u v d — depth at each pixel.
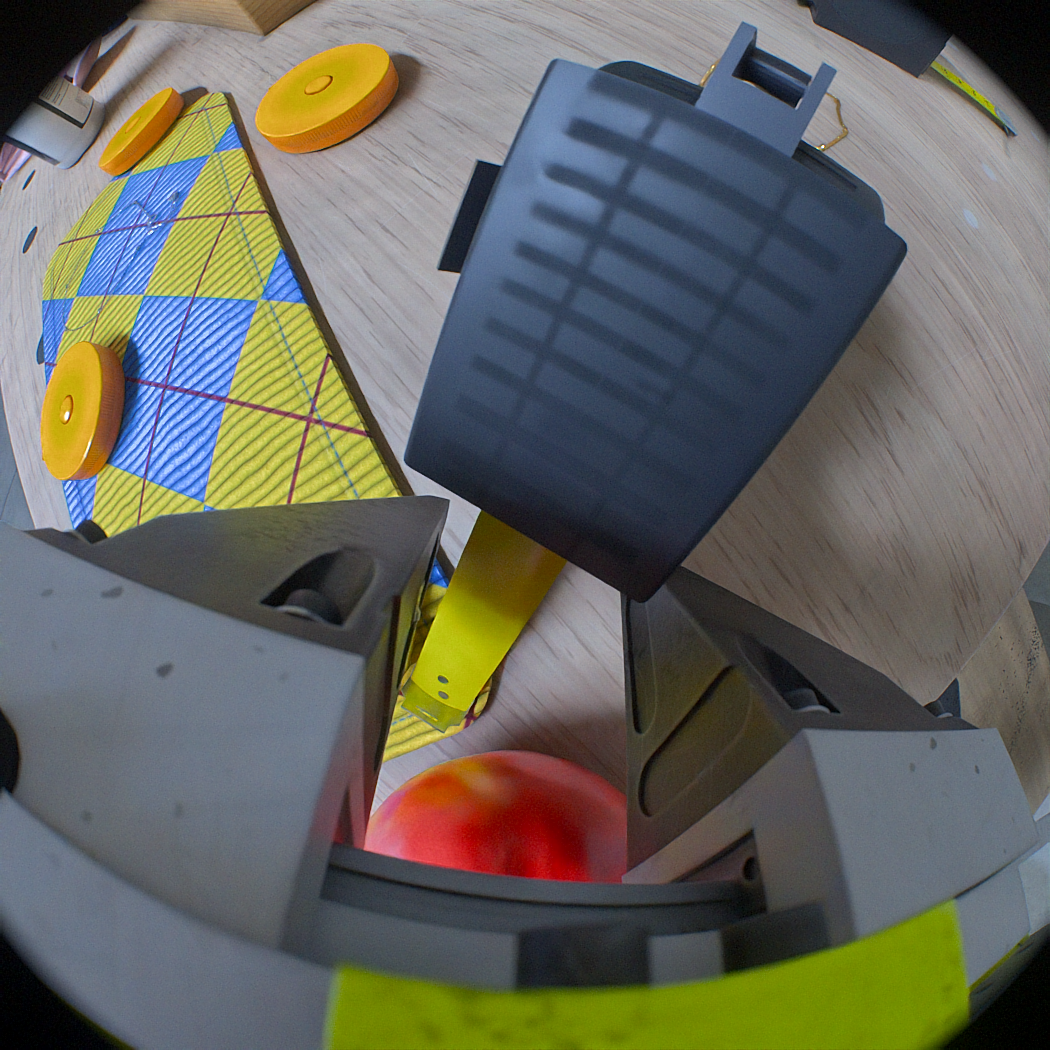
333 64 0.099
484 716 0.125
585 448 0.057
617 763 0.123
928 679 0.112
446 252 0.052
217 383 0.121
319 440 0.119
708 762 0.050
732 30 0.097
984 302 0.099
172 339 0.122
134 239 0.121
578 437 0.057
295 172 0.118
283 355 0.118
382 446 0.122
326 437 0.119
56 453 0.116
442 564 0.123
